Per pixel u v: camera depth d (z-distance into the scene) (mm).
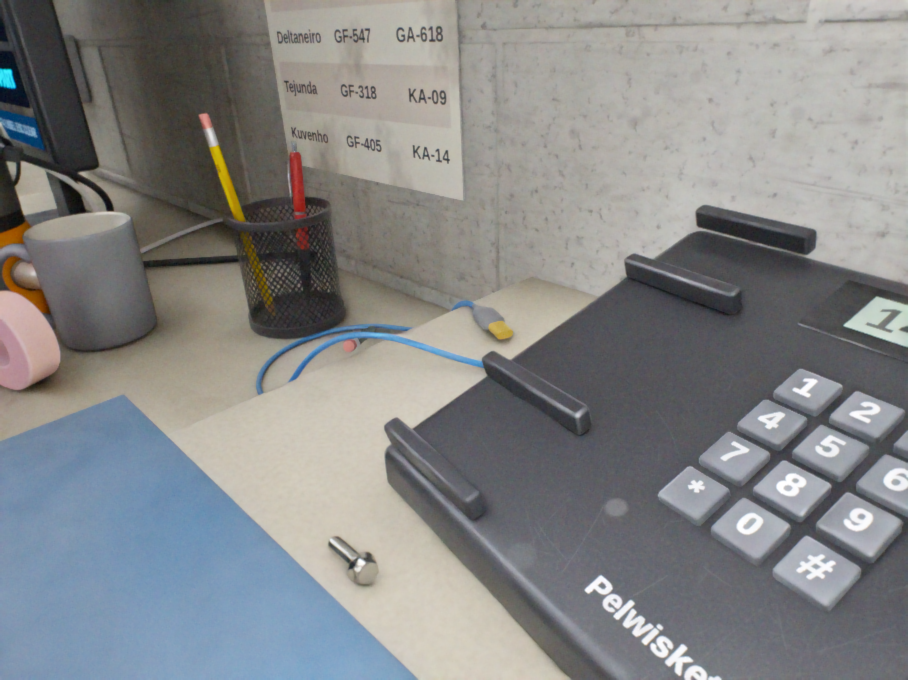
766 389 238
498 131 478
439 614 219
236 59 704
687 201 386
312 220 508
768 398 234
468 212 524
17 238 585
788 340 254
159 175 984
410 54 506
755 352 254
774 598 178
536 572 205
